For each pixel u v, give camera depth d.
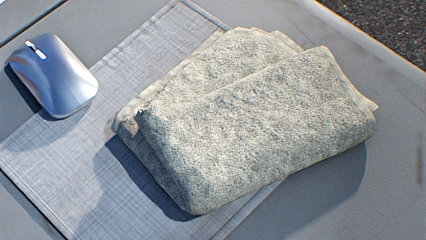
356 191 0.439
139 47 0.536
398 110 0.465
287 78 0.457
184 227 0.445
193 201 0.430
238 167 0.429
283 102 0.447
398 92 0.473
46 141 0.504
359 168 0.447
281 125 0.439
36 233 0.467
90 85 0.508
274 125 0.439
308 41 0.511
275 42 0.487
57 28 0.568
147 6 0.562
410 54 1.306
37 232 0.467
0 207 0.484
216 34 0.523
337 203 0.437
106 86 0.521
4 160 0.502
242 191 0.430
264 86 0.456
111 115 0.505
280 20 0.527
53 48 0.529
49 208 0.472
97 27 0.560
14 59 0.541
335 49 0.503
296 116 0.442
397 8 1.371
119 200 0.465
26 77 0.525
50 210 0.471
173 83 0.477
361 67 0.490
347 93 0.455
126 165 0.479
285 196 0.447
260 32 0.497
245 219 0.443
